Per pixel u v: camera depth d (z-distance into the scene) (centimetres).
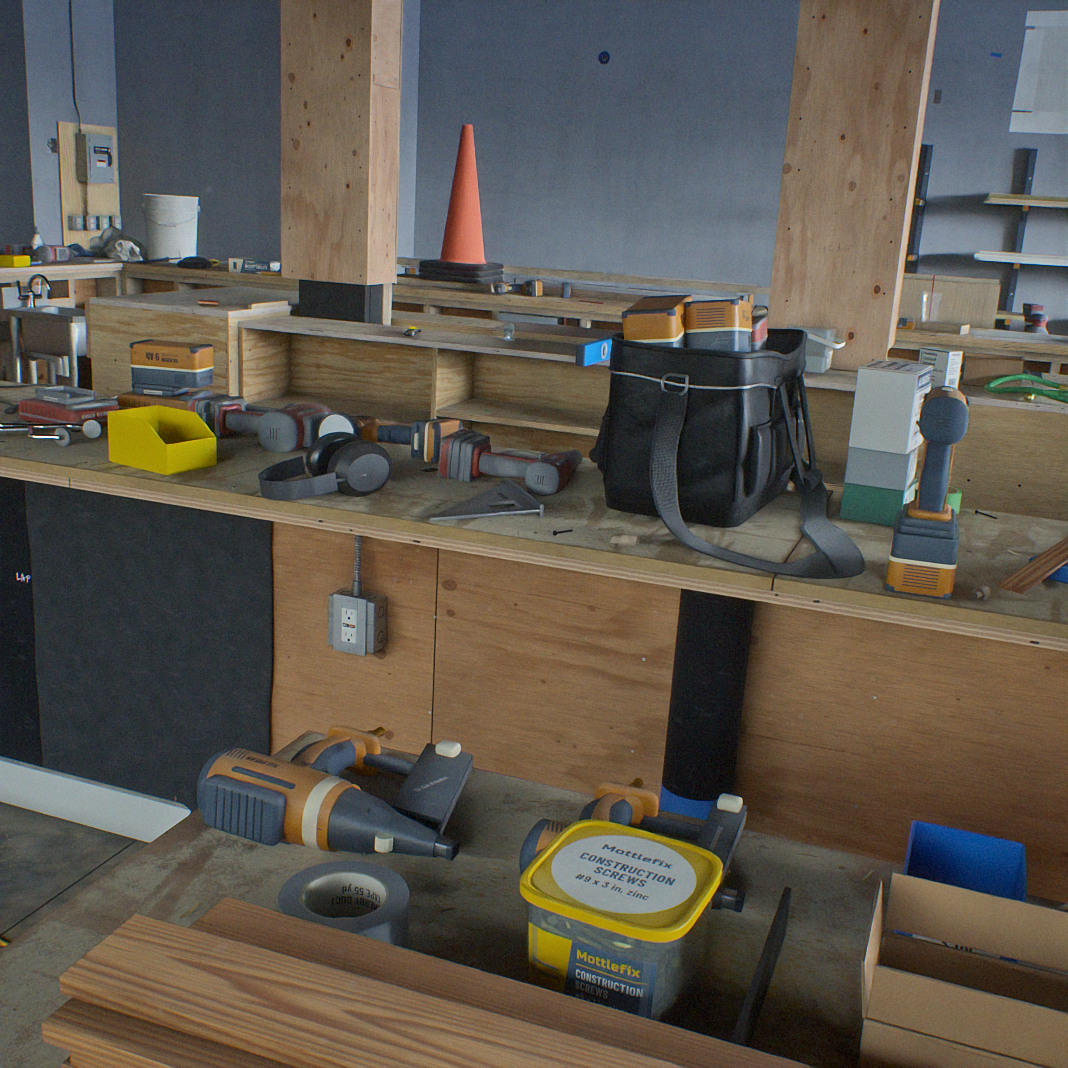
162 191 916.6
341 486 189.8
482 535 176.9
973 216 875.3
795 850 131.5
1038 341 522.2
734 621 197.8
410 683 236.4
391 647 236.0
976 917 101.1
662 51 925.6
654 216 957.0
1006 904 100.2
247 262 645.3
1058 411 322.3
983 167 865.5
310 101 411.6
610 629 218.4
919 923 102.7
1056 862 199.6
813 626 204.9
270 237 892.9
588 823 110.1
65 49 857.5
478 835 130.8
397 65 417.6
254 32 859.3
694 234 949.1
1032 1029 87.2
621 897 98.8
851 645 203.3
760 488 186.7
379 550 231.8
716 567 166.3
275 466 194.6
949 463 155.1
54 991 102.0
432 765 139.3
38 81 838.6
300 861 123.8
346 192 414.7
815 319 369.5
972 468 333.5
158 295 441.6
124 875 119.5
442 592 229.1
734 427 180.8
